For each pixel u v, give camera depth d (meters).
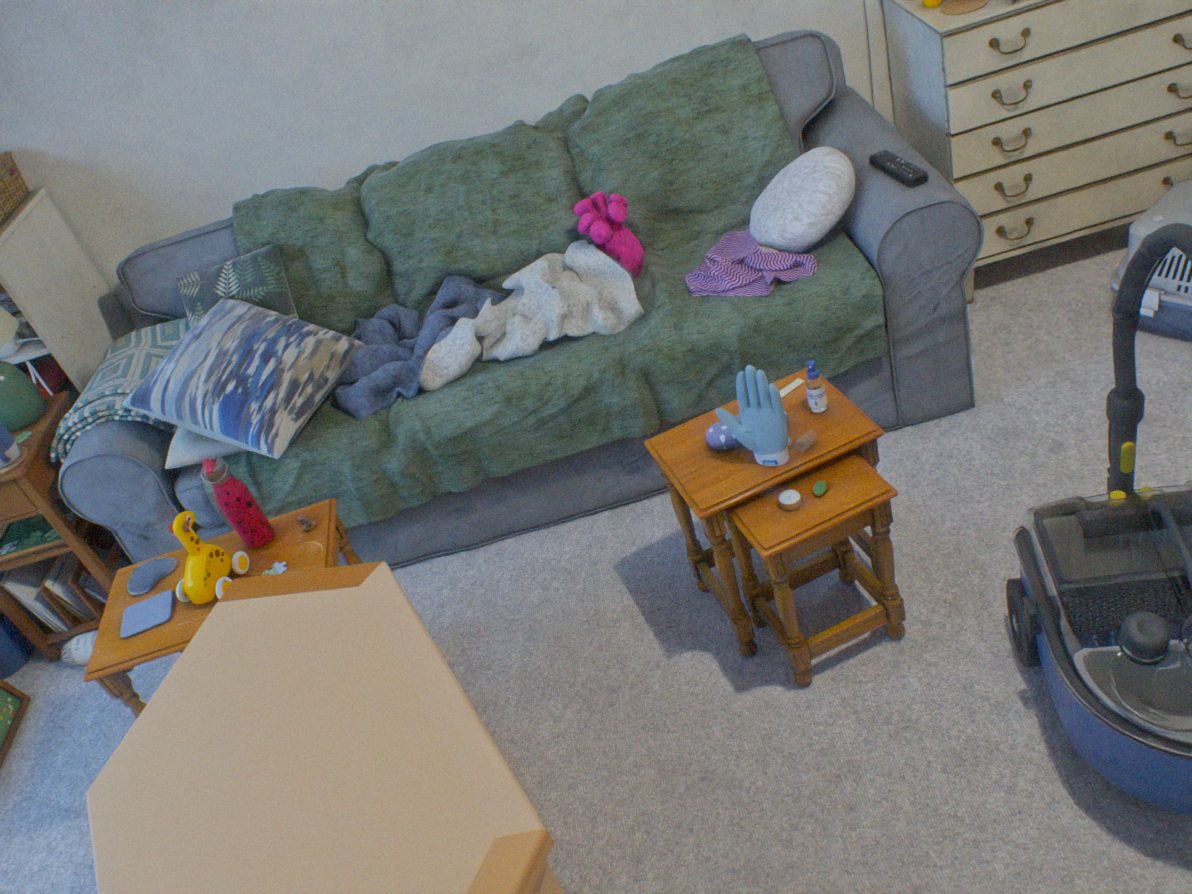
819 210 2.297
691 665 2.135
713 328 2.273
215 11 2.607
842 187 2.298
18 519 2.466
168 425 2.502
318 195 2.647
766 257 2.345
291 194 2.656
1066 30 2.365
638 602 2.317
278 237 2.637
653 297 2.394
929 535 2.227
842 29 2.774
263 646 1.666
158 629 1.962
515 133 2.601
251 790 1.436
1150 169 2.597
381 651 1.579
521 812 1.283
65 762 2.441
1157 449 2.233
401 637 1.591
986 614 2.025
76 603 2.704
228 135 2.796
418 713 1.459
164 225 2.931
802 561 2.273
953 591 2.092
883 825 1.750
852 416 1.921
